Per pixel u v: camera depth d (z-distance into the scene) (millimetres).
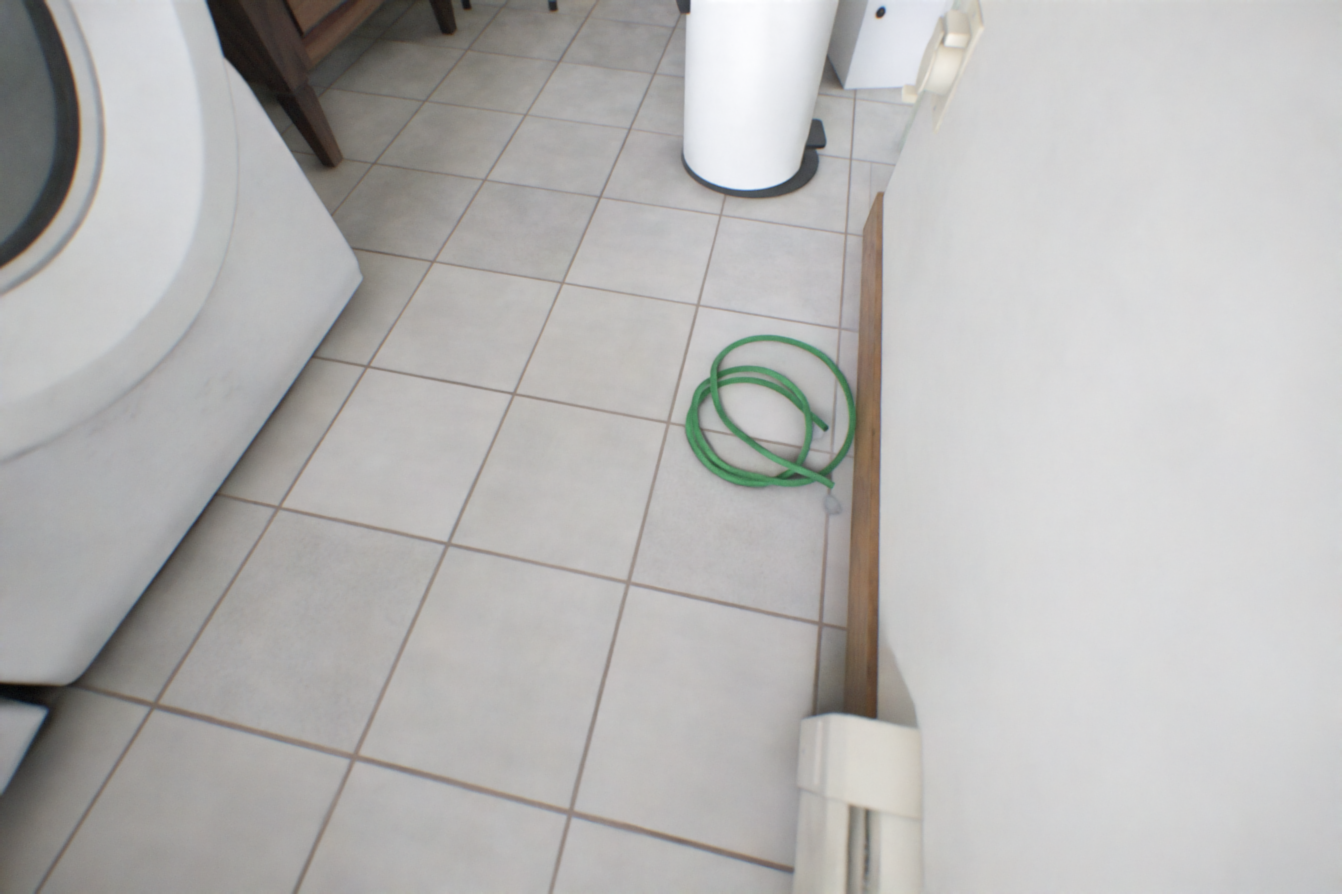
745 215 1064
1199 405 239
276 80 964
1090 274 334
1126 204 313
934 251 636
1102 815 250
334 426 802
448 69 1328
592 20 1472
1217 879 195
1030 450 363
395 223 1035
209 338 662
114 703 612
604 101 1266
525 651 647
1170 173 283
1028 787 303
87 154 506
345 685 625
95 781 574
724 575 698
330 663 637
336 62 1337
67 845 547
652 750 597
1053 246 382
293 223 755
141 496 618
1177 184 276
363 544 711
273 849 547
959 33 627
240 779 577
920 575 504
